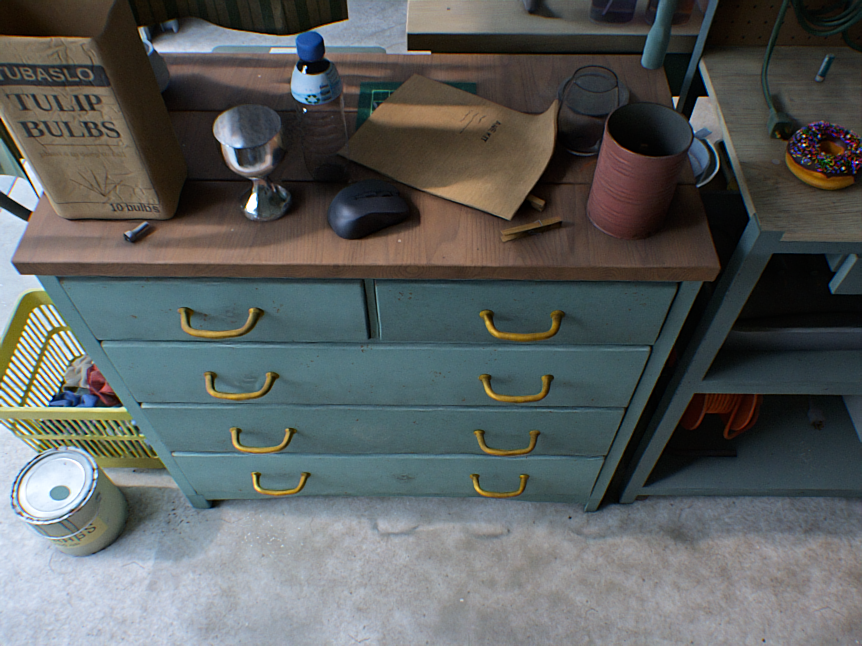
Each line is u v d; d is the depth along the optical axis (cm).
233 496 158.7
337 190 100.9
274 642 147.4
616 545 159.2
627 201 90.5
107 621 149.8
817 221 94.8
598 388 119.5
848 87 111.4
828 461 161.7
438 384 119.0
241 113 92.2
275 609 151.2
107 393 163.5
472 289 99.1
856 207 96.4
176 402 126.1
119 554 157.9
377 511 163.7
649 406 169.8
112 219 97.6
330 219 96.0
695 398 151.5
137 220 97.5
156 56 108.6
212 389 115.1
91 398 164.4
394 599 152.4
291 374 116.9
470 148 104.9
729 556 157.8
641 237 95.4
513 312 103.1
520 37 120.4
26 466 149.8
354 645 147.1
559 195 100.4
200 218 97.7
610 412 125.8
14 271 204.7
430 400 123.1
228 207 99.0
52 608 151.3
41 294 163.1
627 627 149.2
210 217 97.8
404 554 158.0
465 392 120.9
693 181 102.1
